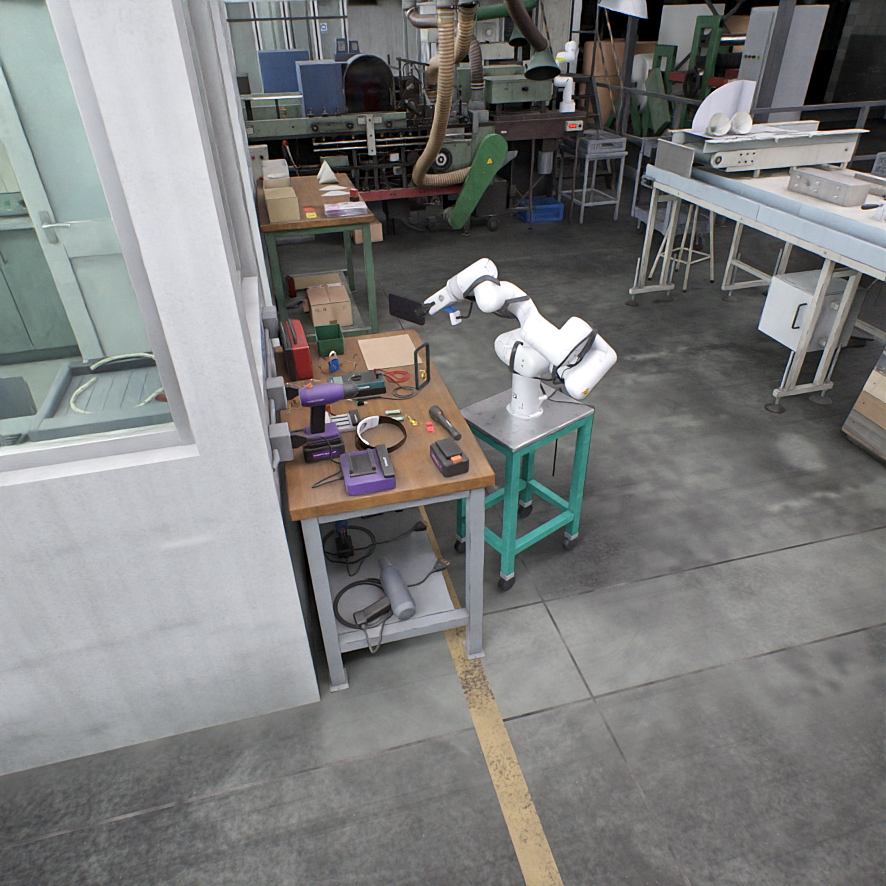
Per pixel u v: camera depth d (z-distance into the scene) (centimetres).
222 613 175.0
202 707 193.7
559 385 374.7
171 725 194.6
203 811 178.0
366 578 222.8
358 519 249.0
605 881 161.4
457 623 208.1
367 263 381.3
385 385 218.1
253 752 192.0
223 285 127.5
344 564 228.8
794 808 174.9
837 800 176.4
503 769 185.8
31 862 168.3
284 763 188.9
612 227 641.4
